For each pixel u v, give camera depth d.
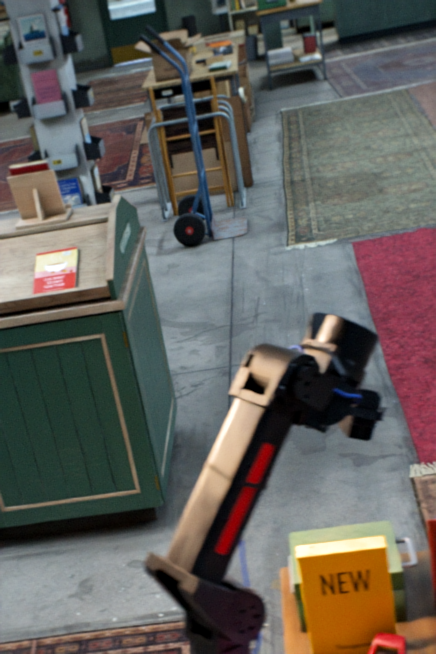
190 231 6.253
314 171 7.400
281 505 3.439
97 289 3.054
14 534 3.550
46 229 3.305
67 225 3.296
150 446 3.315
